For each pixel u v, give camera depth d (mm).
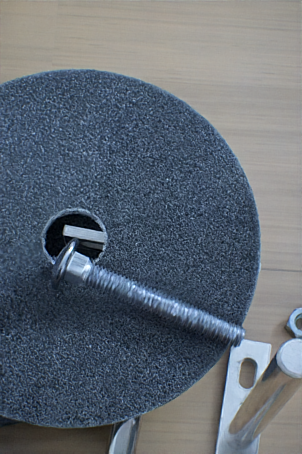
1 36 454
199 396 388
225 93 449
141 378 362
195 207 379
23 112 389
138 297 358
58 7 463
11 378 362
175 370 364
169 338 367
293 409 388
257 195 427
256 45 461
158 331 367
